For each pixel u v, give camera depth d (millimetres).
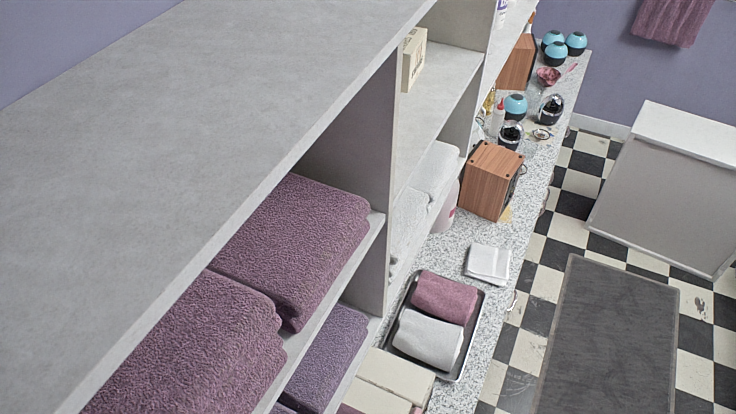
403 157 858
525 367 2498
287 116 439
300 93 464
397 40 554
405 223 1023
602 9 3233
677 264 2922
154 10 562
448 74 1040
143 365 446
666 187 2681
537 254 2992
